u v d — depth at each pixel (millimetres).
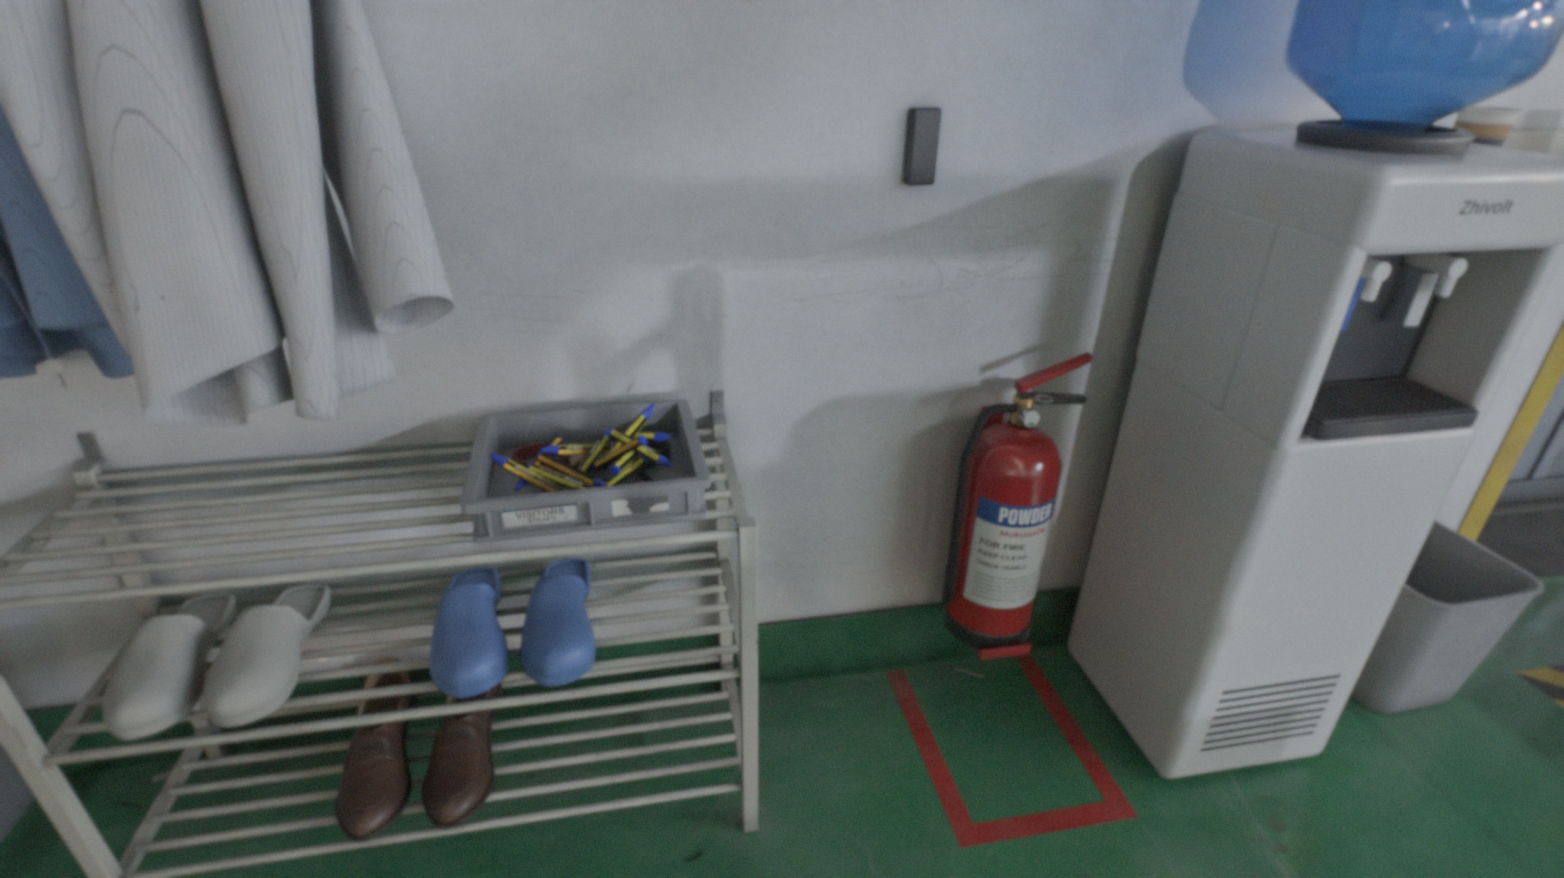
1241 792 1297
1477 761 1357
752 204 1085
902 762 1342
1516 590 1382
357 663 1320
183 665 1005
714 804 1266
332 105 779
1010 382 1298
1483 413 1037
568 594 1106
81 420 1055
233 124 675
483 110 971
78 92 671
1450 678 1422
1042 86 1083
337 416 744
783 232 1111
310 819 1124
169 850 1186
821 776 1315
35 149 661
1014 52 1055
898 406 1280
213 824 1225
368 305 827
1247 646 1167
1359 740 1394
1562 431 1995
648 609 1380
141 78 649
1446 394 1065
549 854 1187
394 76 937
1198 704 1213
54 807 958
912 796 1283
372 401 1116
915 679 1512
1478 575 1440
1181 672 1222
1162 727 1280
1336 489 1047
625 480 1050
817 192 1094
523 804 1262
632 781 1303
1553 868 1185
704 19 969
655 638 1134
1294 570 1107
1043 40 1055
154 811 1145
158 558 1167
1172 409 1195
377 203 721
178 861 1171
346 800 1111
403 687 1040
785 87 1023
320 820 1123
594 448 1070
